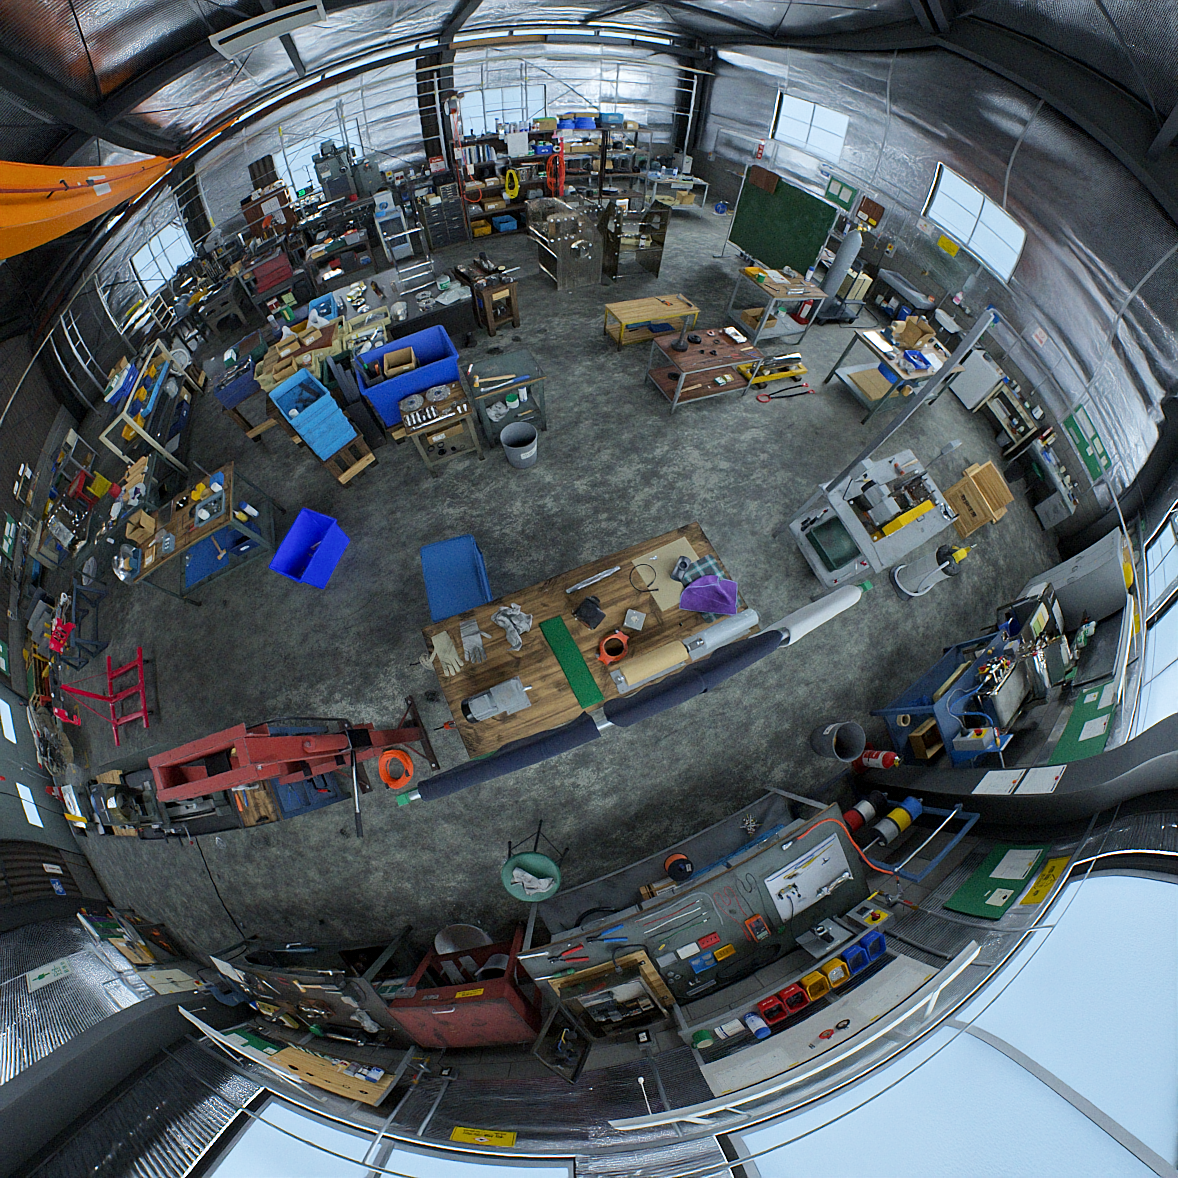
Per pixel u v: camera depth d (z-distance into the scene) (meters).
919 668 2.725
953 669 2.541
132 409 2.466
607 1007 1.238
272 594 2.872
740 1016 0.909
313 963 1.631
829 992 0.875
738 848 2.144
